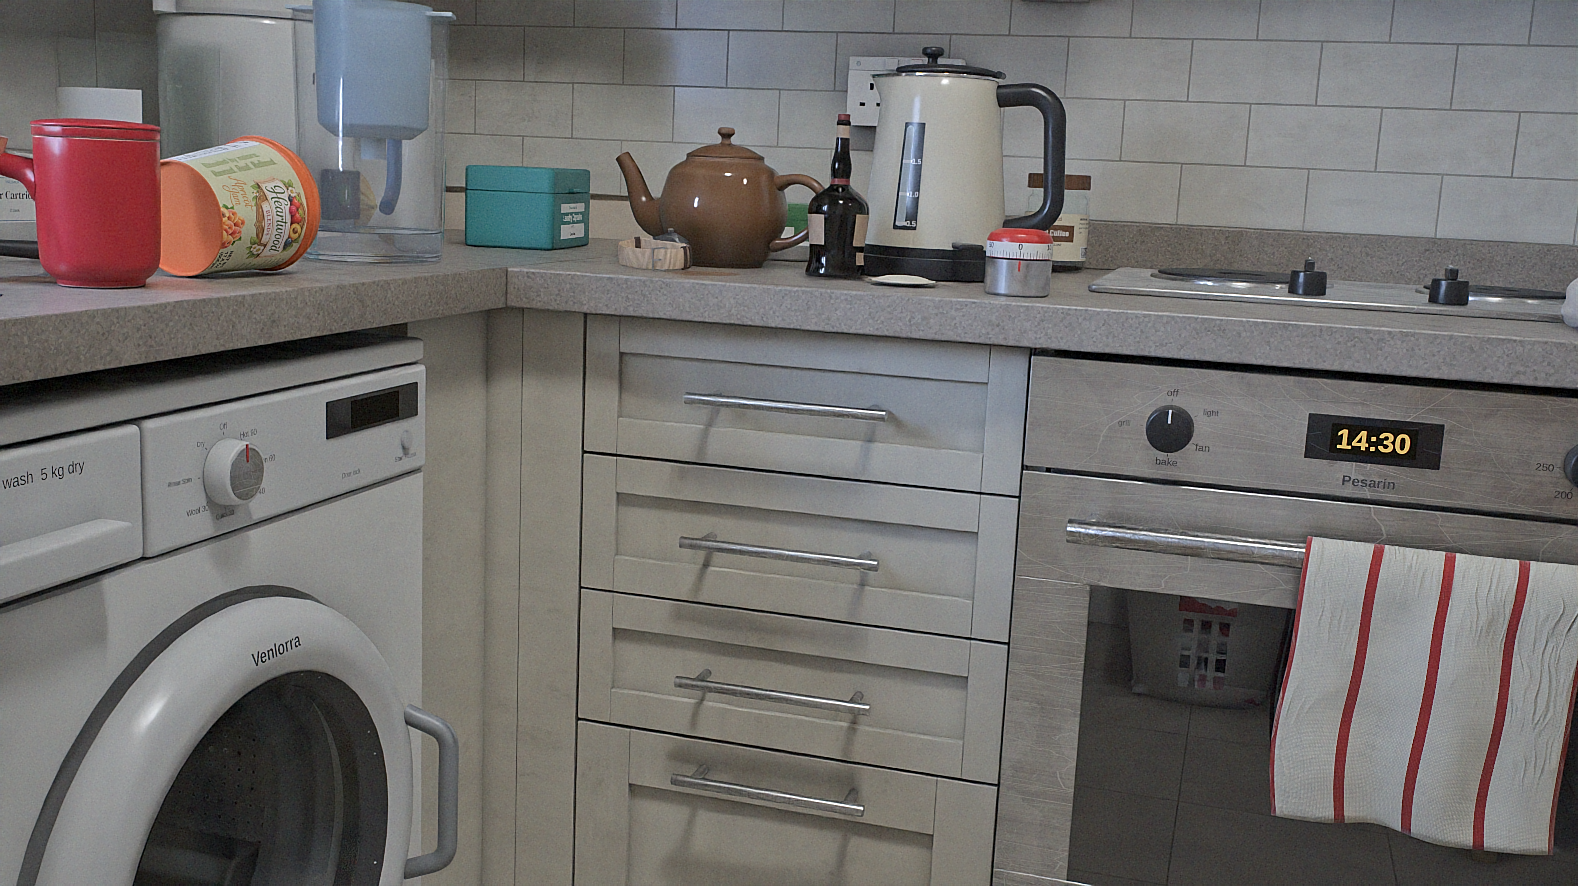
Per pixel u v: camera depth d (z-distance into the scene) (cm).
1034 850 146.4
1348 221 184.9
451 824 137.3
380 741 133.2
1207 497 136.4
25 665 98.1
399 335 142.9
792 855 157.4
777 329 148.2
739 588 153.7
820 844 156.3
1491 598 123.9
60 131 107.8
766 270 163.6
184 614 112.9
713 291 145.3
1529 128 177.6
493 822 166.6
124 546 101.4
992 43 194.0
